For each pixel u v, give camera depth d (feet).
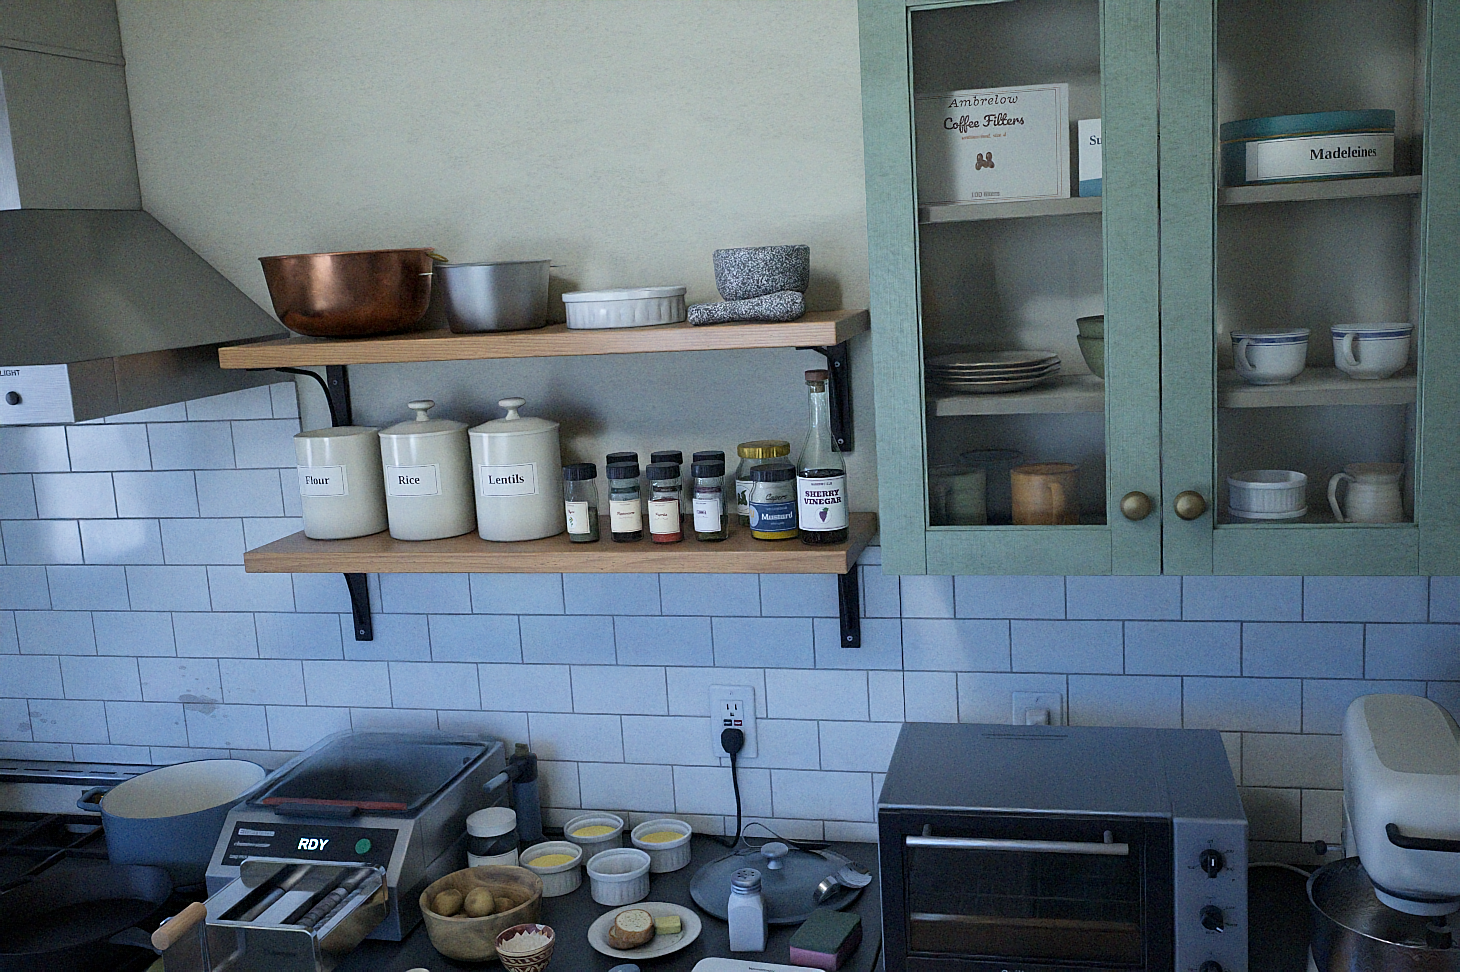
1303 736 6.314
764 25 6.355
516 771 6.911
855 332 6.128
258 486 7.390
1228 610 6.294
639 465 6.883
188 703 7.745
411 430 6.510
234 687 7.653
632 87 6.553
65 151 6.746
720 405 6.727
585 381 6.872
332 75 6.905
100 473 7.614
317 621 7.452
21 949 6.227
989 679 6.618
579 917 6.326
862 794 6.878
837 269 6.473
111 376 5.906
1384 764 4.621
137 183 7.246
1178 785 5.380
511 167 6.767
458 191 6.854
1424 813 4.452
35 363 5.690
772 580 6.792
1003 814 5.240
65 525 7.730
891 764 5.763
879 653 6.727
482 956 5.853
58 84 6.708
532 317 6.353
